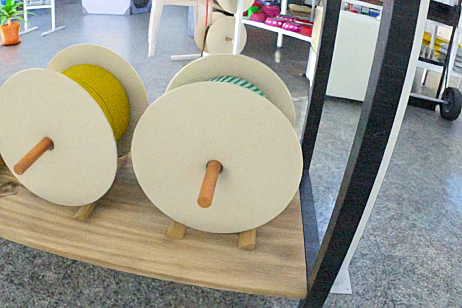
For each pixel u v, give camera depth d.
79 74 0.671
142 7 4.707
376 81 0.359
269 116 0.532
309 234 0.681
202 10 2.557
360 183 0.422
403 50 0.333
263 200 0.611
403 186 1.227
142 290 0.761
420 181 1.267
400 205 1.117
